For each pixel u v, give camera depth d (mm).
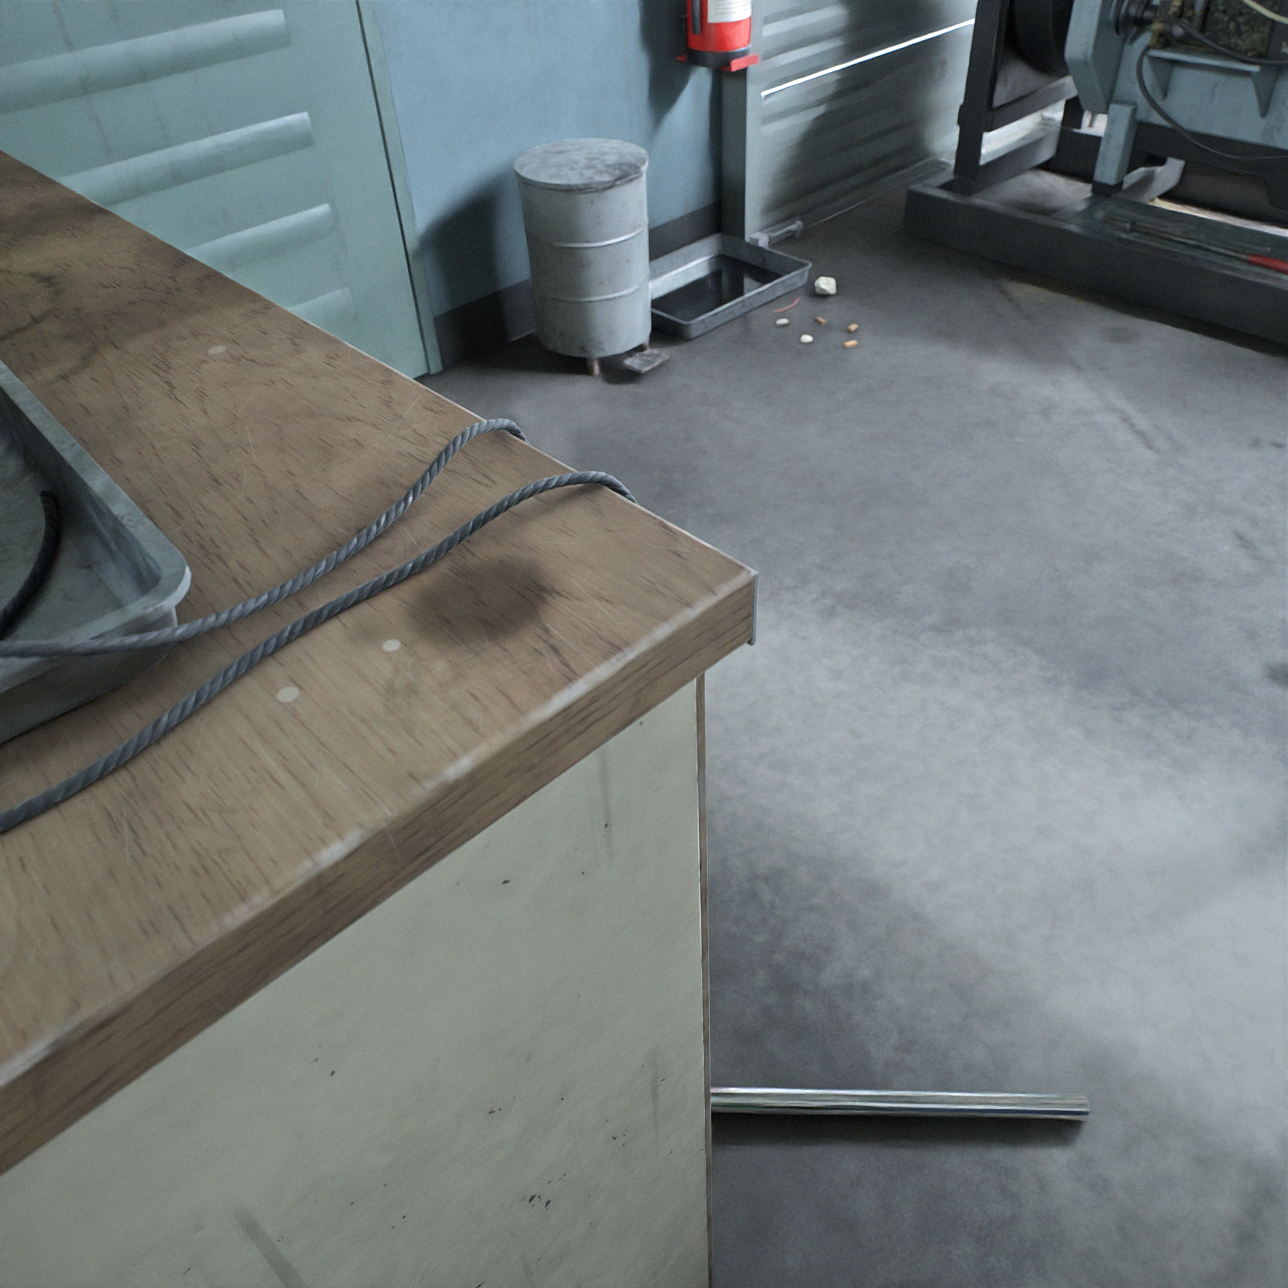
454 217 2348
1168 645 1709
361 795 292
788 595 1843
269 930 274
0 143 1711
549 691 319
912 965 1306
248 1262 354
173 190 1924
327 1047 330
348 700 319
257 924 270
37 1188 272
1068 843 1431
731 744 1590
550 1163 487
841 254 2914
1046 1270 1053
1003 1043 1228
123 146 1835
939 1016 1256
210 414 453
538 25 2277
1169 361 2394
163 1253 320
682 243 2872
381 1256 416
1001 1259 1061
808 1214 1100
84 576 369
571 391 2411
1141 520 1959
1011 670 1682
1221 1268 1047
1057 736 1574
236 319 522
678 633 343
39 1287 289
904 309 2647
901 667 1697
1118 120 2706
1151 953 1305
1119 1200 1097
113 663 317
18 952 259
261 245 2076
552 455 2213
